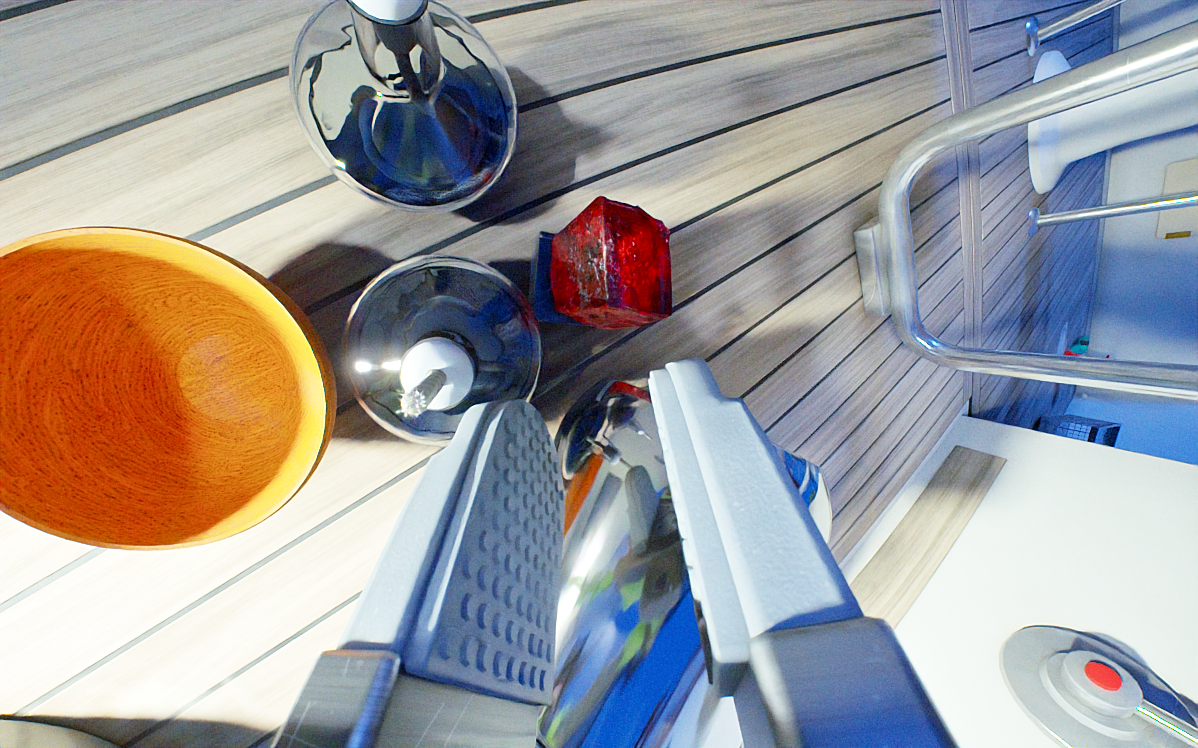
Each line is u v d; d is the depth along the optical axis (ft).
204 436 0.424
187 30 0.366
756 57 0.741
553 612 0.194
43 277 0.277
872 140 0.974
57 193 0.343
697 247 0.759
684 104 0.685
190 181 0.399
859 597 1.272
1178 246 2.584
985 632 0.993
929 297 1.296
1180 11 2.026
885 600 1.216
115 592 0.427
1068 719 0.737
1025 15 1.384
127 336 0.362
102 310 0.333
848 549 1.364
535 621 0.168
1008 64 1.354
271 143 0.429
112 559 0.421
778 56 0.768
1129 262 2.906
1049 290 2.208
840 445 1.173
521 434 0.210
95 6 0.325
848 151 0.932
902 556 1.319
